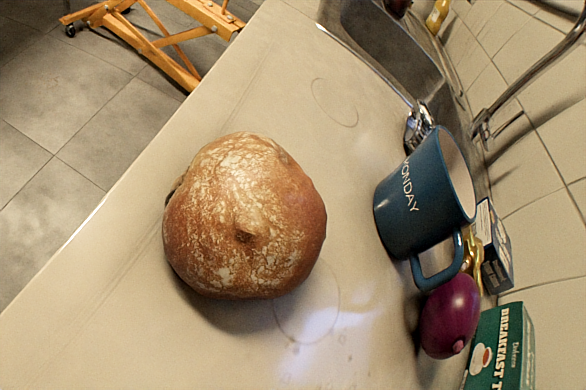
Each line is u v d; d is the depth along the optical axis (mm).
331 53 257
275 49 256
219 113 222
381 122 213
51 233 1149
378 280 154
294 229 120
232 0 1784
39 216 1180
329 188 189
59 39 1621
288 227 120
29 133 1347
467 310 64
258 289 130
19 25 1710
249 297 147
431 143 105
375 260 160
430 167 106
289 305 159
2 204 1211
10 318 170
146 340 160
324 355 141
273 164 130
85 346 161
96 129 1334
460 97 230
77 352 160
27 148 1315
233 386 143
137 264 179
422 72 333
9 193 1230
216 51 1530
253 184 129
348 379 129
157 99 1390
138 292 172
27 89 1464
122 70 1483
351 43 266
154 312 166
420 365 110
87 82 1459
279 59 249
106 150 1285
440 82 285
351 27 447
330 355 140
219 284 138
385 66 427
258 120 218
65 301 172
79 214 1173
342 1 416
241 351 151
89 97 1415
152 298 170
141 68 1484
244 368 147
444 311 88
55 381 154
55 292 175
